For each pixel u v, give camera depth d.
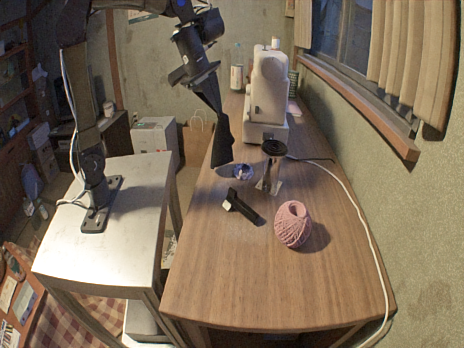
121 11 1.305
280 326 0.286
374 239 0.425
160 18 1.363
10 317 0.320
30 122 1.387
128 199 0.464
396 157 0.353
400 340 0.235
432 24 0.135
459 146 0.154
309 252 0.394
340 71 0.692
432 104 0.190
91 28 1.359
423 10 0.158
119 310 0.854
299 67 1.307
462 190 0.147
